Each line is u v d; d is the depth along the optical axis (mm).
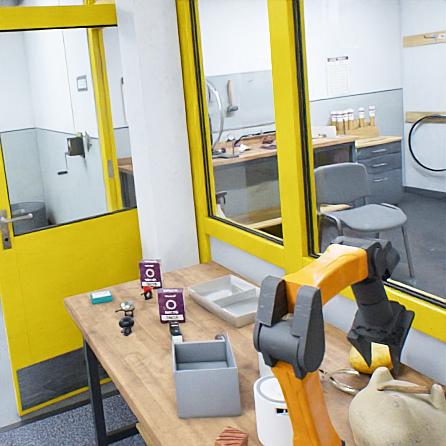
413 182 5786
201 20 4757
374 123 5395
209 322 1649
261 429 1077
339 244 907
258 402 1072
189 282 1995
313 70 5269
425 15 5342
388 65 5627
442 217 4849
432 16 5270
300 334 732
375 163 5071
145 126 2324
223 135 4954
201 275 2053
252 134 5007
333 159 5166
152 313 1760
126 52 2404
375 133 5379
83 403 2572
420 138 5617
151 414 1221
